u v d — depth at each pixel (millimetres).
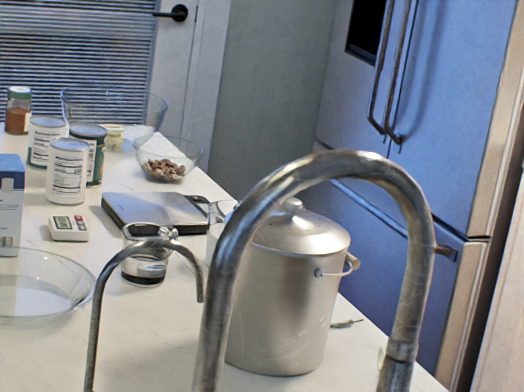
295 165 916
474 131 2987
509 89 2903
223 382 1534
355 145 3547
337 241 1549
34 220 1996
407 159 3281
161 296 1771
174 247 1247
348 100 3582
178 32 3844
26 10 3708
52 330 1604
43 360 1516
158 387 1494
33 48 7372
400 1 3301
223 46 3911
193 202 2151
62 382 1468
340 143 3632
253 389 1528
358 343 1714
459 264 3057
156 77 3864
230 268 916
